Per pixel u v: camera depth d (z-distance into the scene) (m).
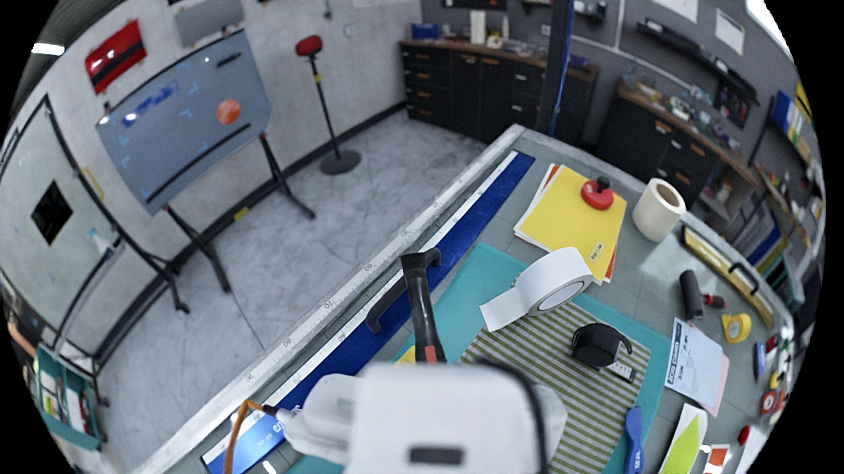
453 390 0.077
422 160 2.207
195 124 1.074
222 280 1.449
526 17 1.730
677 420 0.174
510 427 0.069
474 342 0.353
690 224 0.433
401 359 0.340
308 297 1.413
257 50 1.431
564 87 1.459
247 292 1.449
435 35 2.040
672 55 0.972
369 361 0.358
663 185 0.406
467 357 0.338
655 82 1.255
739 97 0.568
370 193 1.973
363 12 1.894
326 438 0.124
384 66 2.458
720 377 0.165
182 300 1.404
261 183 2.053
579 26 1.458
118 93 0.717
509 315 0.356
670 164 1.163
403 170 2.132
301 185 2.139
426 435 0.071
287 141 2.072
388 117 2.863
